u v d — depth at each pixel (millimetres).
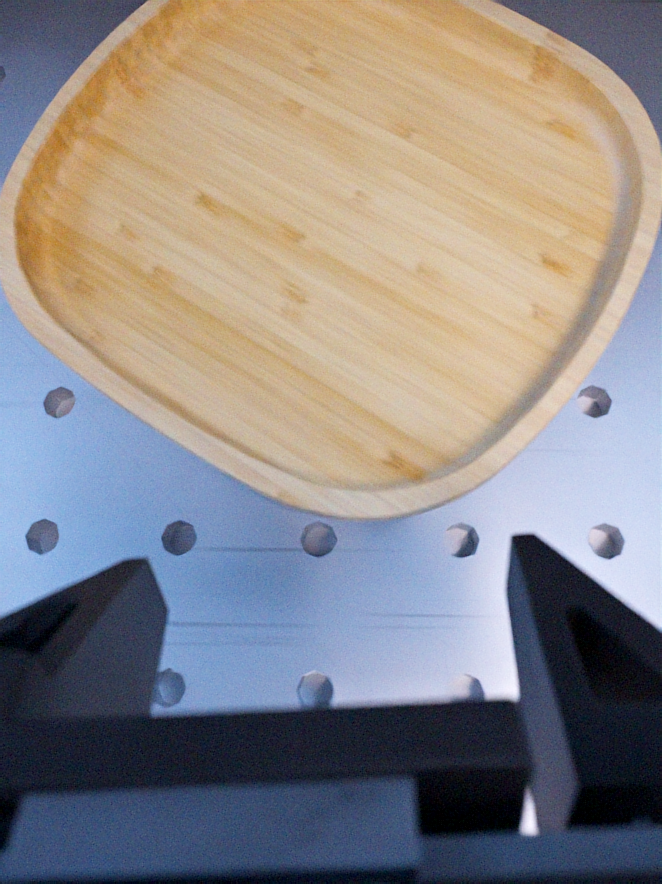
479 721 72
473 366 201
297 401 201
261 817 70
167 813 71
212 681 242
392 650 241
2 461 266
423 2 227
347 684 239
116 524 258
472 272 209
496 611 243
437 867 70
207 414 201
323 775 71
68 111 218
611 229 210
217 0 237
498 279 208
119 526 258
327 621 245
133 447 265
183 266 214
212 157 224
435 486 179
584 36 306
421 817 77
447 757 70
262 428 199
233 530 255
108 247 217
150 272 214
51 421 270
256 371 204
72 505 261
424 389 200
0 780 72
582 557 247
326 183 220
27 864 68
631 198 208
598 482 253
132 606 120
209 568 252
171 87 232
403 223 215
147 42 230
